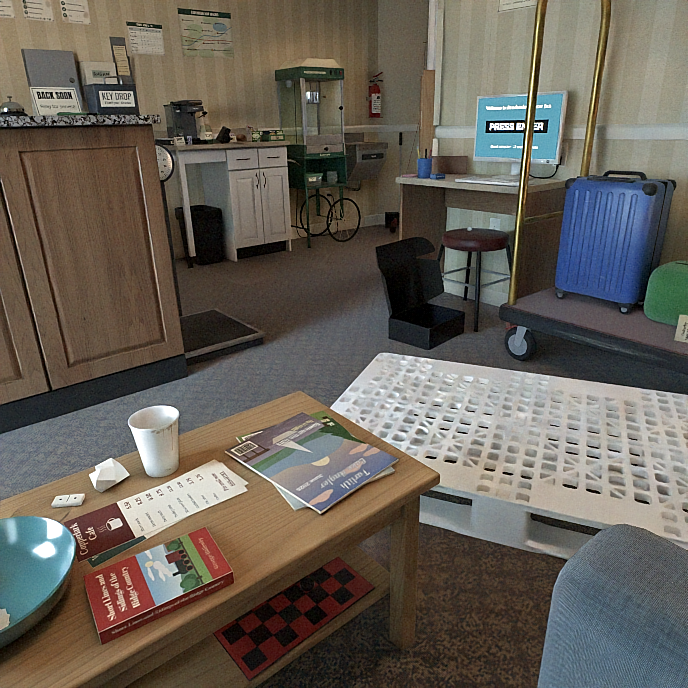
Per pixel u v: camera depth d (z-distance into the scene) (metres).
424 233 3.273
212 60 4.313
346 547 0.944
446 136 3.199
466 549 1.412
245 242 4.419
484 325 2.939
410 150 5.586
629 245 2.173
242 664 0.960
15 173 1.797
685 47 2.195
